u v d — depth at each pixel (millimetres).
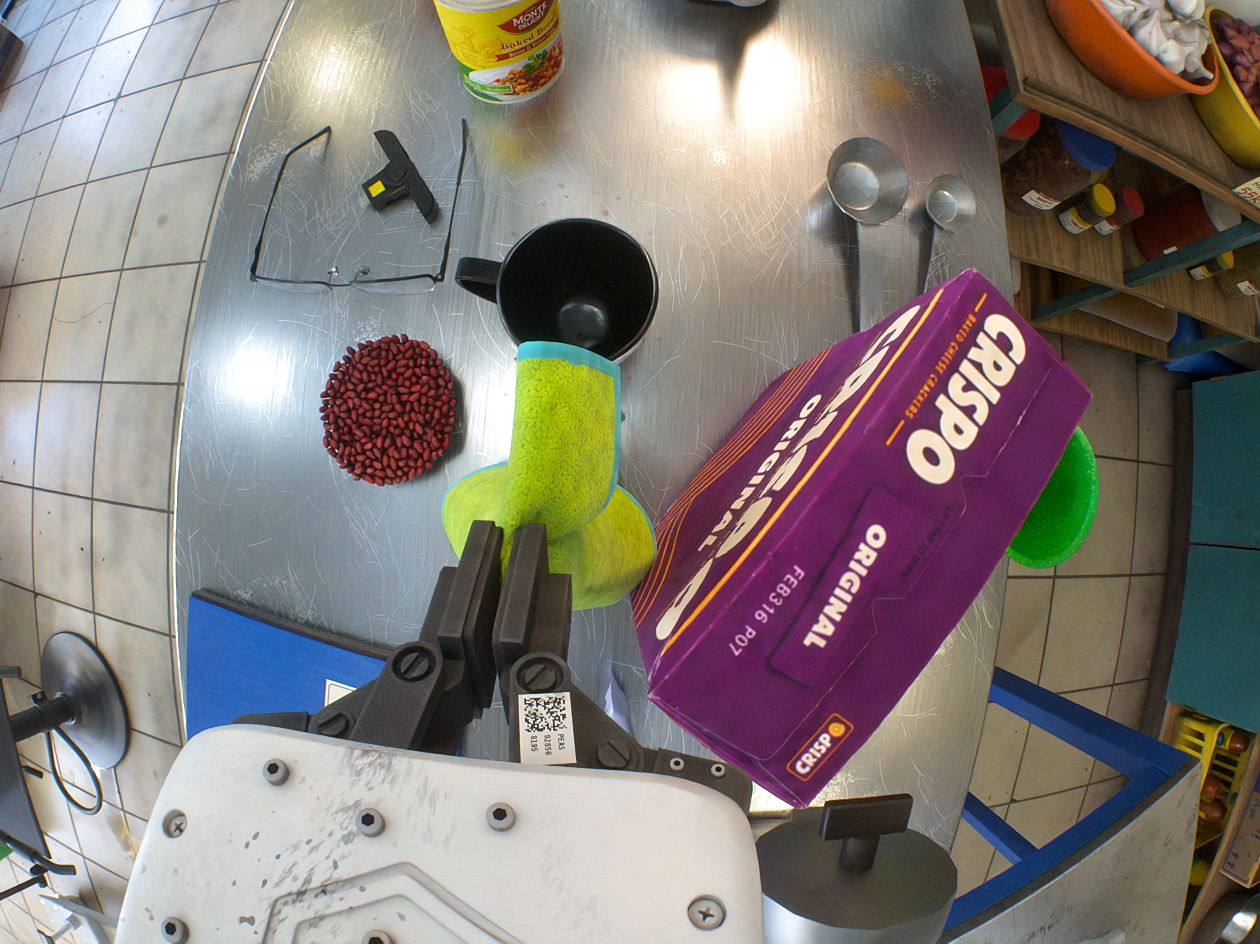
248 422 359
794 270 375
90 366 1145
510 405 366
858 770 367
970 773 370
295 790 75
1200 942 709
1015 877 382
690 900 68
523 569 136
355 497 361
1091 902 351
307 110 367
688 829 77
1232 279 773
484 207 369
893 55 385
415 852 70
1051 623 1213
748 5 344
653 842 75
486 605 135
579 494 163
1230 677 902
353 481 361
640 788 82
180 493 355
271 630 341
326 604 358
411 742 100
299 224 364
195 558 354
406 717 104
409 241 367
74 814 1094
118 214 1159
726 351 372
